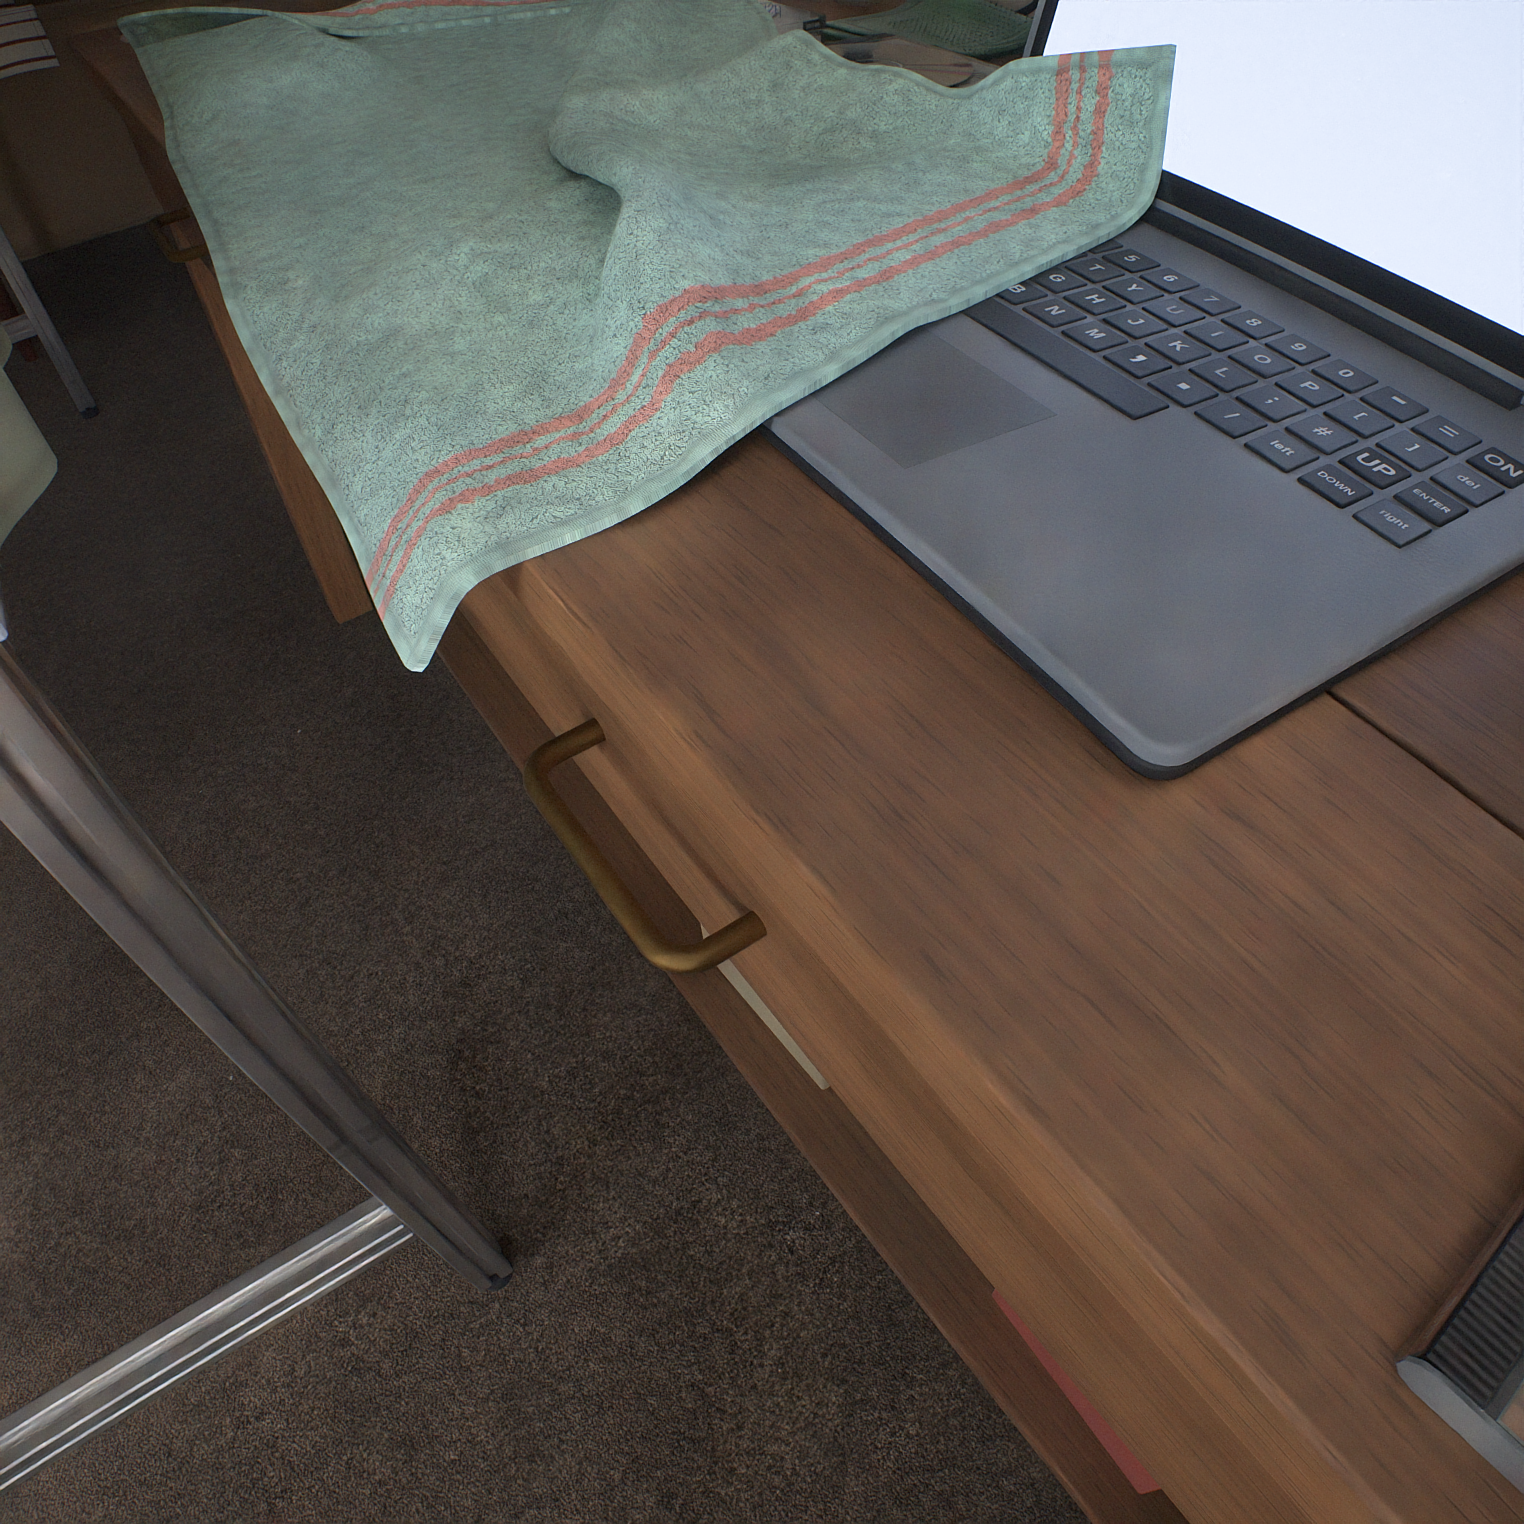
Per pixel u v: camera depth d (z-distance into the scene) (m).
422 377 0.373
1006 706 0.263
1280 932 0.218
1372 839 0.233
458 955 1.070
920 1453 0.763
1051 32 0.446
